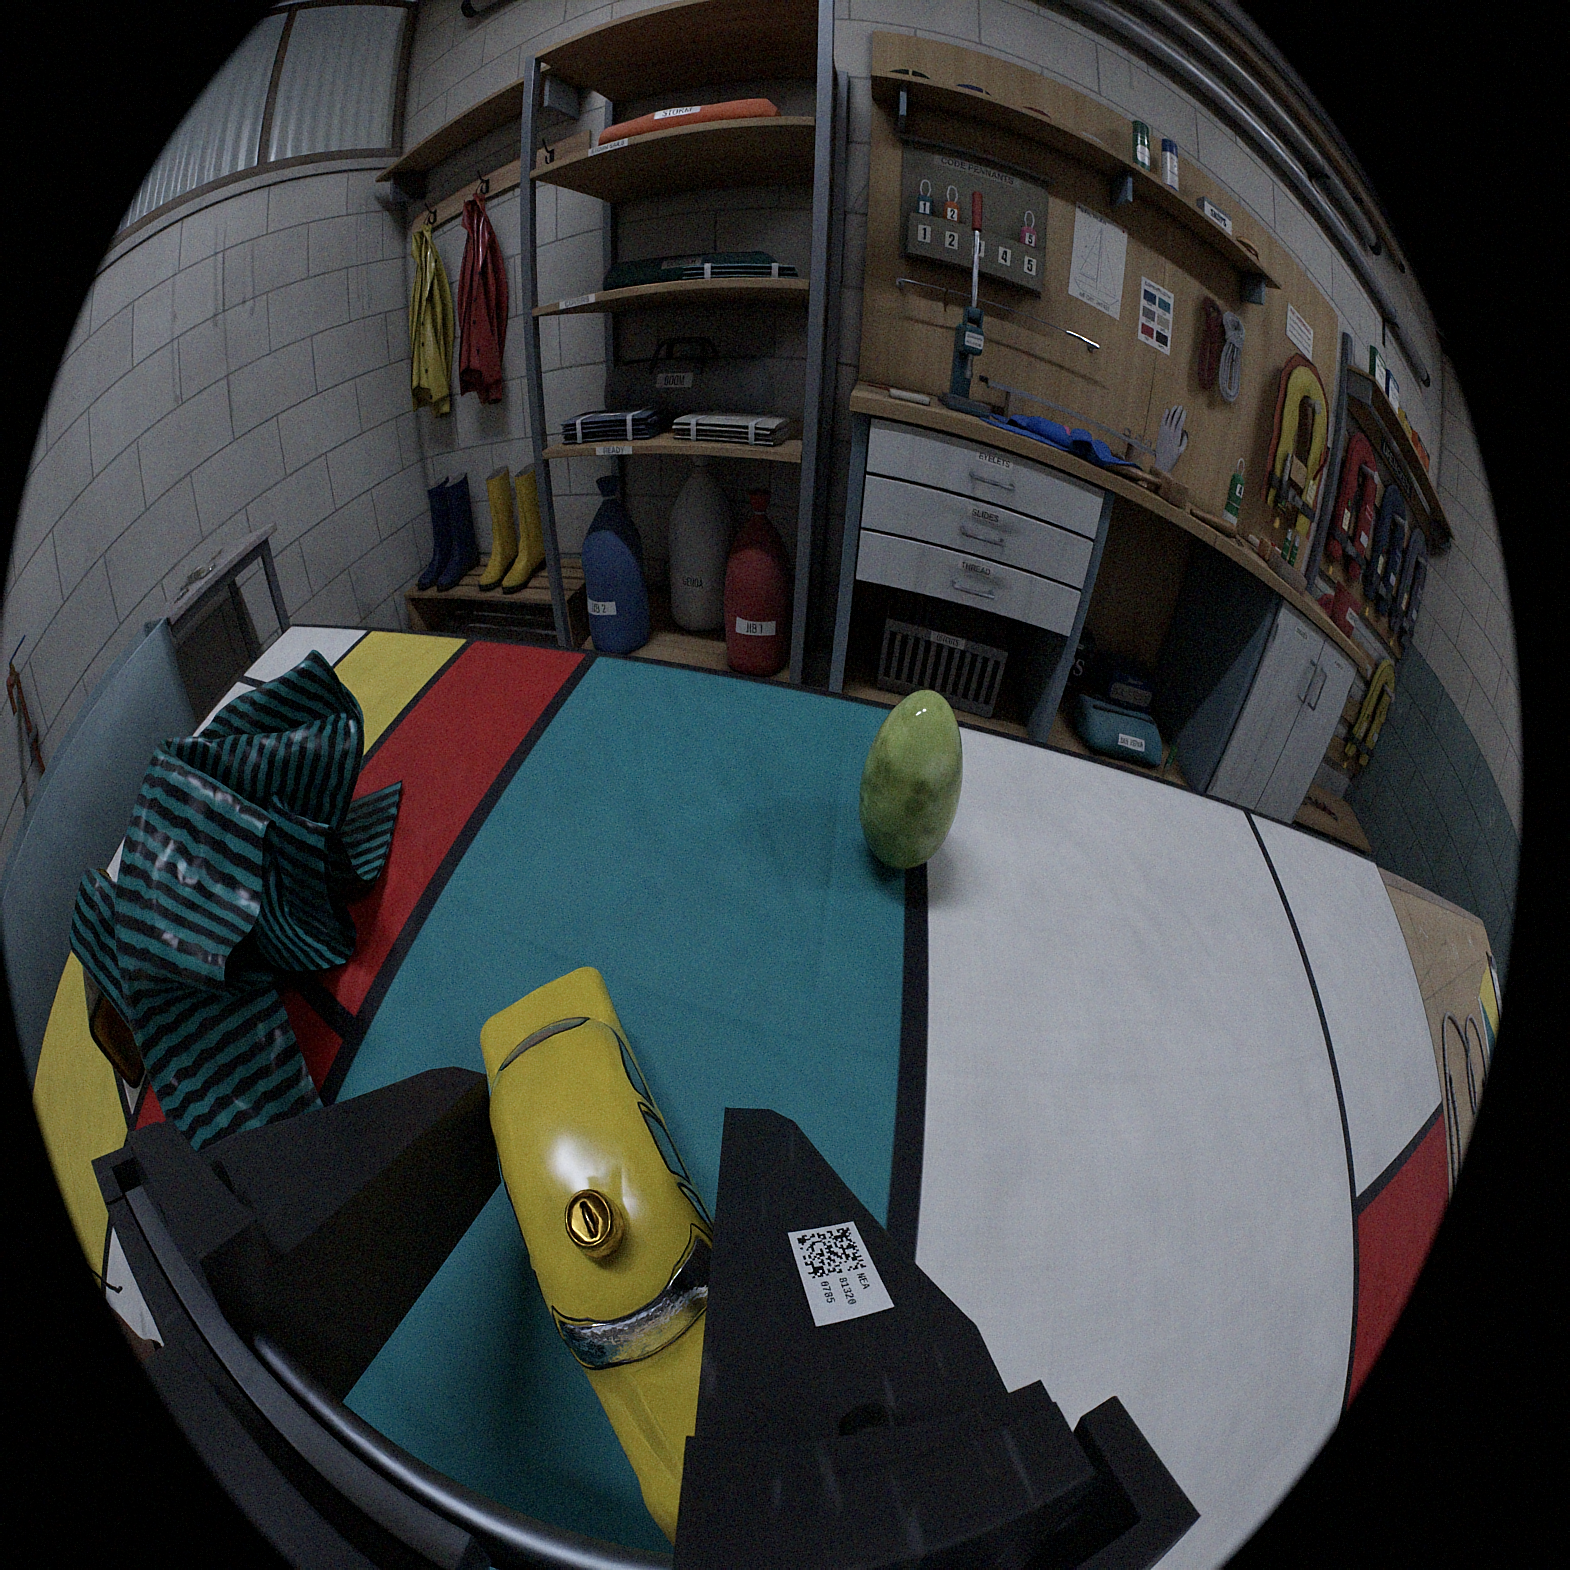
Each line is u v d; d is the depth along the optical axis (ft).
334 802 0.560
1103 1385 0.211
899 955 0.559
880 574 3.987
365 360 4.334
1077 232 2.918
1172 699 4.715
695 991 0.525
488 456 5.991
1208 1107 0.372
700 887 0.617
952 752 0.536
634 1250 0.227
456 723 0.821
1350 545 2.533
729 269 3.080
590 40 1.818
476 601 7.447
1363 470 1.880
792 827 0.688
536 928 0.561
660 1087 0.452
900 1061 0.474
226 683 3.313
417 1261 0.180
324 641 1.089
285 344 2.869
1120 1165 0.363
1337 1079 0.294
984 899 0.611
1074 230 2.920
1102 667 5.093
